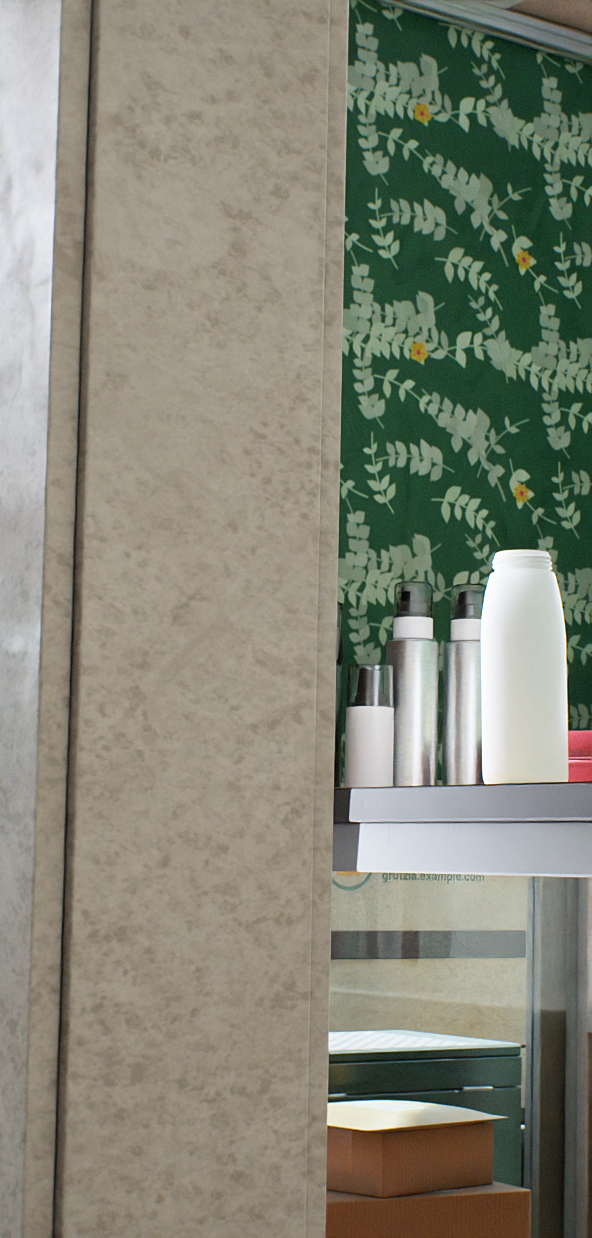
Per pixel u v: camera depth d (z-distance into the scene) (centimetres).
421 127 203.9
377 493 197.8
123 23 96.5
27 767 92.8
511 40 210.6
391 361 199.8
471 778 170.9
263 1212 96.2
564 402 211.7
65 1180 90.8
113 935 92.9
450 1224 300.5
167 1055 94.0
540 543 208.6
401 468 199.6
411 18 204.1
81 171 95.5
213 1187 94.8
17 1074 91.5
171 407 96.5
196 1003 95.0
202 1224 94.4
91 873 92.5
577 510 211.6
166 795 94.9
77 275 95.0
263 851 97.5
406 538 199.3
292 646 99.2
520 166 210.6
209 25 99.2
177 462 96.5
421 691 171.0
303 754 99.2
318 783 100.2
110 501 94.4
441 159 205.0
